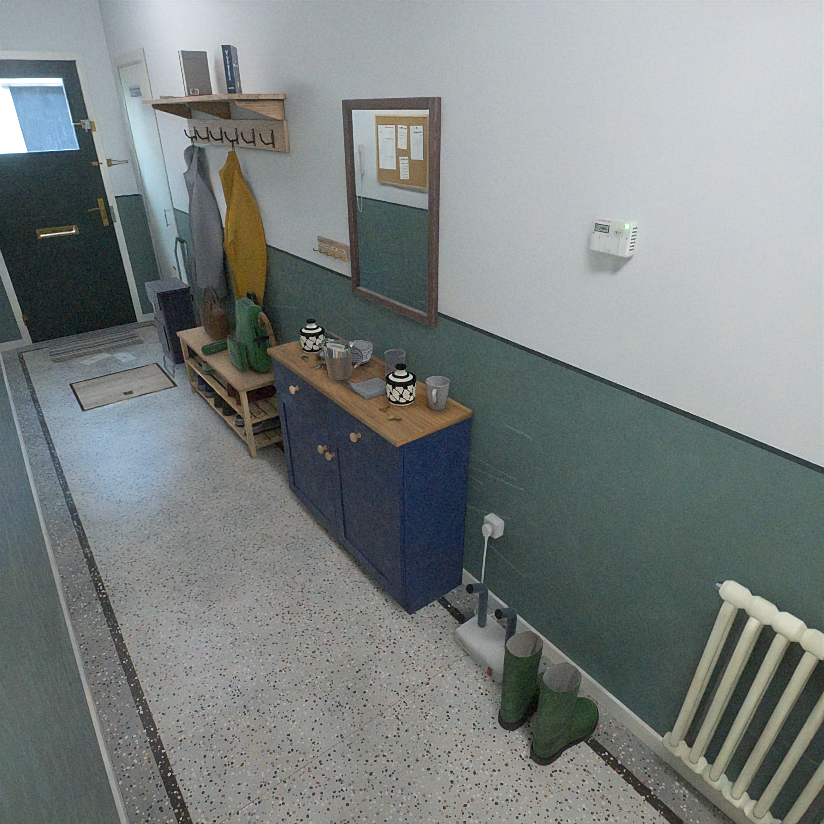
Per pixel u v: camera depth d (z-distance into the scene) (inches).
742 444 48.35
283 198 104.27
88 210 181.55
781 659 49.43
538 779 65.26
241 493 114.71
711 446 50.74
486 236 65.56
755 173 41.29
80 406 148.27
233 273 122.49
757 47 38.70
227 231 117.26
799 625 46.25
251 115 104.70
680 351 50.46
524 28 53.13
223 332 138.18
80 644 82.11
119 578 93.88
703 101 42.62
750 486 48.87
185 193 149.60
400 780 65.30
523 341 65.88
